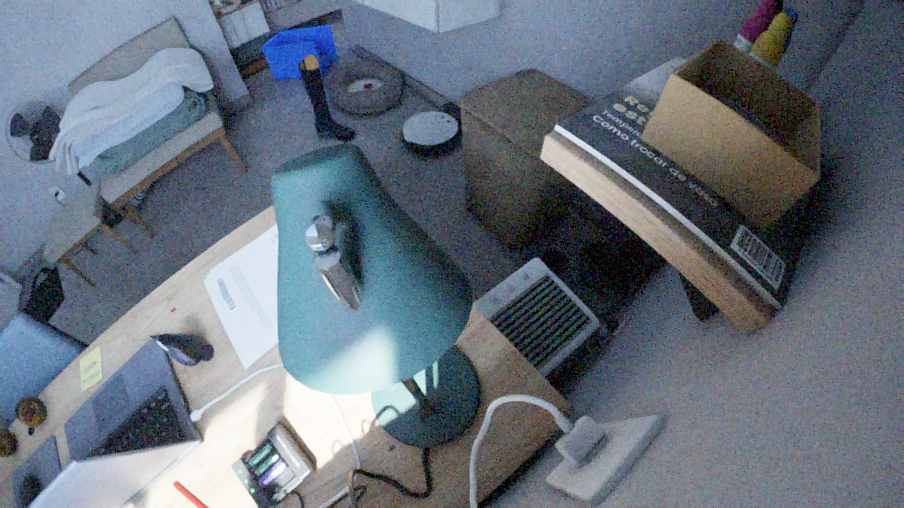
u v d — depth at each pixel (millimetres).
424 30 1618
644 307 799
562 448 235
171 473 339
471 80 1605
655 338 428
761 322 166
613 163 213
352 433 400
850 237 121
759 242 181
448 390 415
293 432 395
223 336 462
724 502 87
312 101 1626
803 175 142
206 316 478
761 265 172
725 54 243
